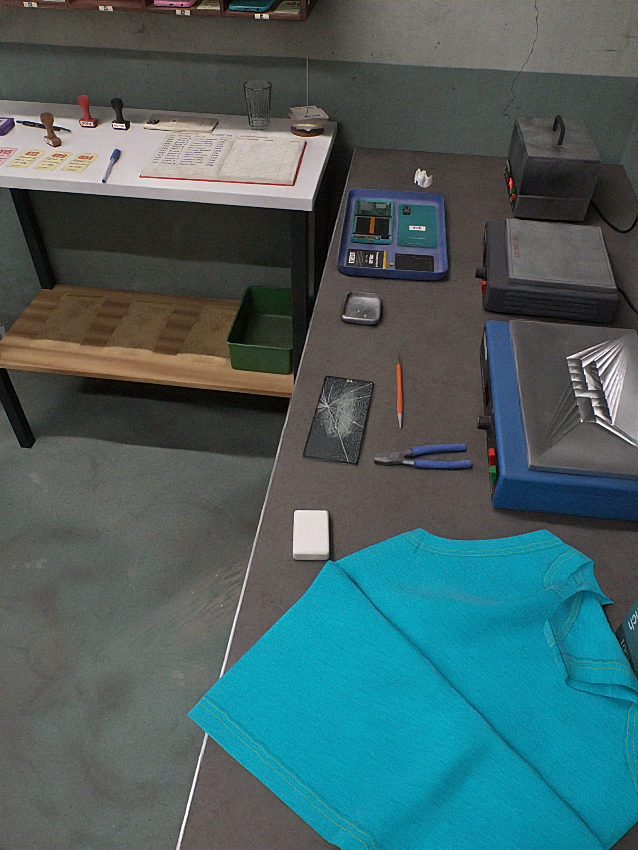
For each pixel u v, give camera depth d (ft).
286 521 2.533
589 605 2.237
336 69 4.819
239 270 6.105
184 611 5.091
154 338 5.813
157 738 4.421
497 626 2.184
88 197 5.802
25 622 5.008
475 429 2.902
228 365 5.580
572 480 2.419
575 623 2.210
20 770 4.269
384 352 3.280
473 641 2.178
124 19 4.782
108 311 6.112
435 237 4.069
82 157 4.520
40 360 5.594
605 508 2.480
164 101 5.144
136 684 4.680
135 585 5.248
